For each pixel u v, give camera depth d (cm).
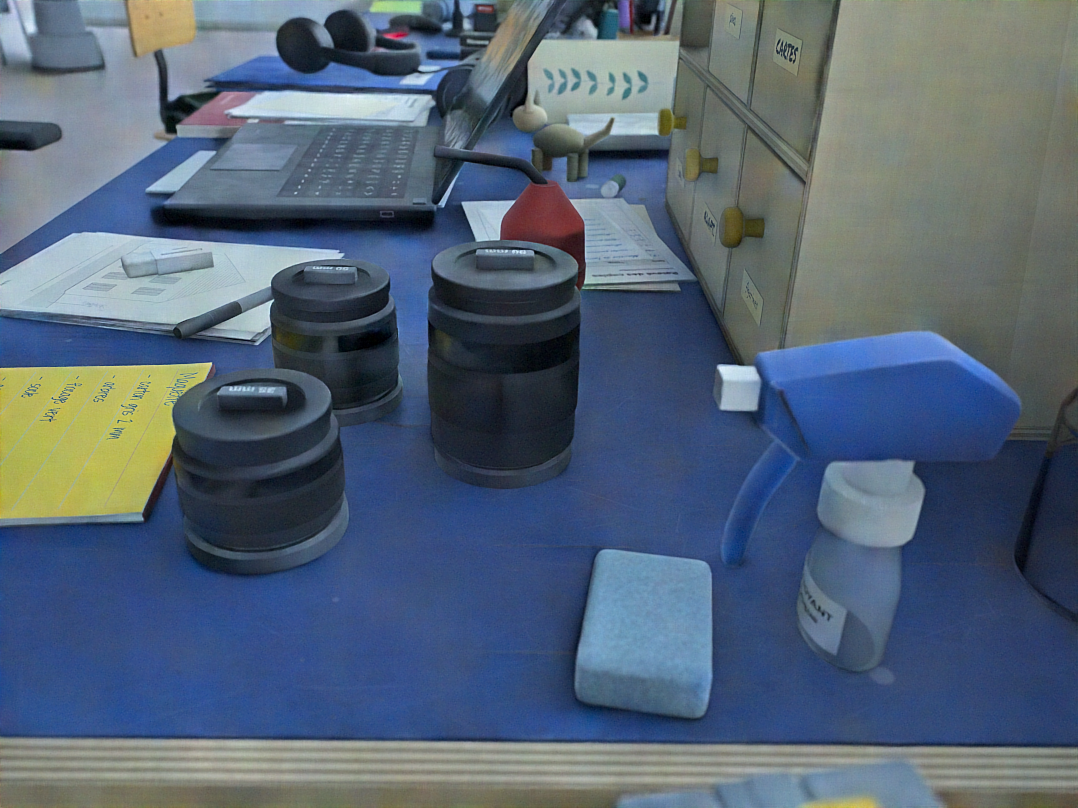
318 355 46.6
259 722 31.0
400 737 30.6
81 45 579.7
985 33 39.7
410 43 137.5
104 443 45.4
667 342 59.0
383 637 34.7
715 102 63.9
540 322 40.1
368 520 41.2
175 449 37.1
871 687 33.2
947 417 29.8
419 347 57.3
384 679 32.8
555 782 29.3
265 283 64.1
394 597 36.7
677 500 43.3
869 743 31.0
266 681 32.6
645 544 40.2
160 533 39.9
